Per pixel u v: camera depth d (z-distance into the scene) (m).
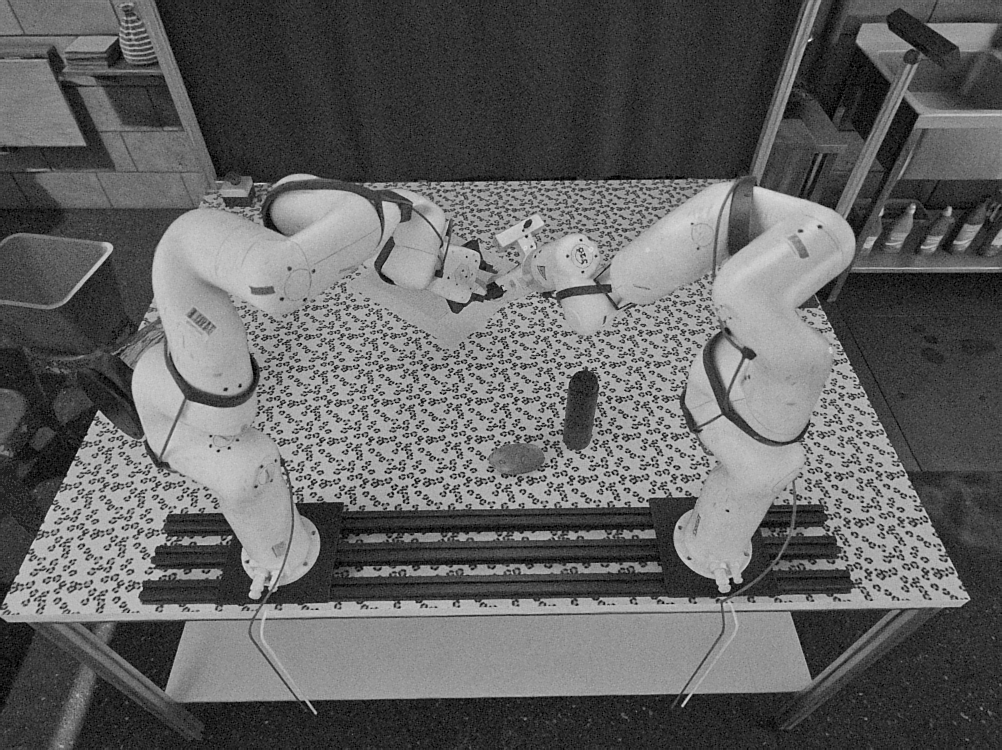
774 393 0.737
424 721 1.743
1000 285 2.902
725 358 0.824
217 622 1.689
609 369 1.414
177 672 1.607
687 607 1.081
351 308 1.544
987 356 2.617
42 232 3.180
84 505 1.195
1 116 2.832
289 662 1.622
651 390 1.374
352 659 1.627
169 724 1.585
